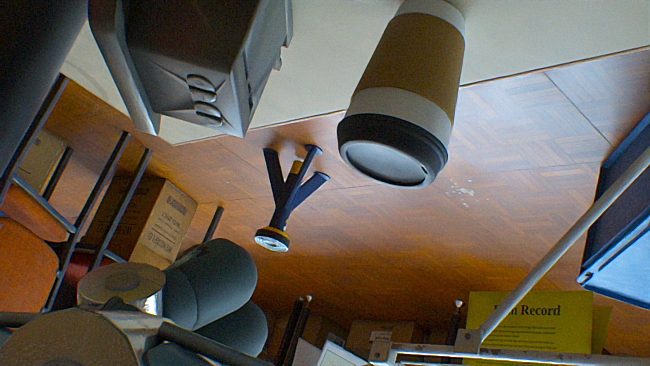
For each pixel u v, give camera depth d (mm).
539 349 1176
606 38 481
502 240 2729
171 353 94
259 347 183
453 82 473
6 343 93
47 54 575
